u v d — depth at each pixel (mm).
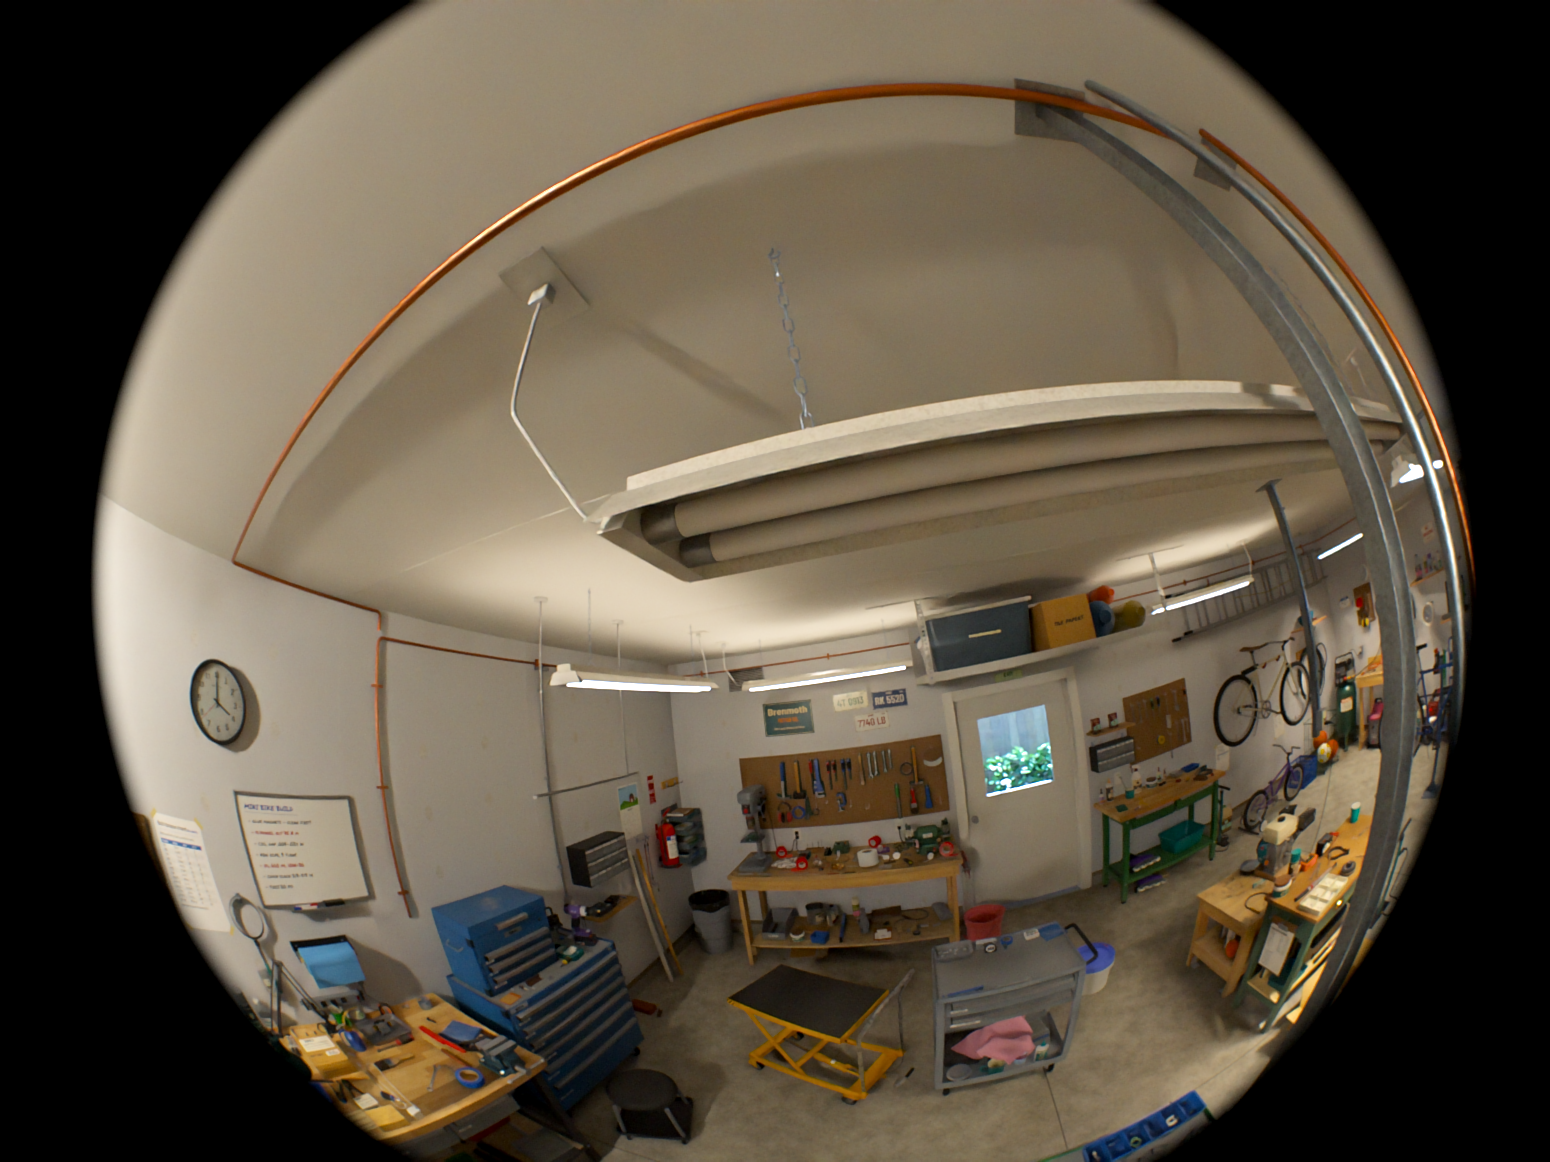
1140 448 239
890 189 345
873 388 703
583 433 709
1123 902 2170
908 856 2868
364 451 560
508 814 1889
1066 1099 568
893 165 314
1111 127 186
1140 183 156
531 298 394
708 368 613
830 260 446
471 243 294
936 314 540
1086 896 2543
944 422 251
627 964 2274
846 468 279
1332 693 2054
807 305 517
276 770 700
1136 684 3055
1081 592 3289
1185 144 98
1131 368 625
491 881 1591
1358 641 1702
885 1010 1886
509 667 2210
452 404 546
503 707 2092
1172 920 1585
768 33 154
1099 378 667
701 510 296
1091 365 632
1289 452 235
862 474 275
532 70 134
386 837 1123
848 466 279
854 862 2947
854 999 1493
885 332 575
